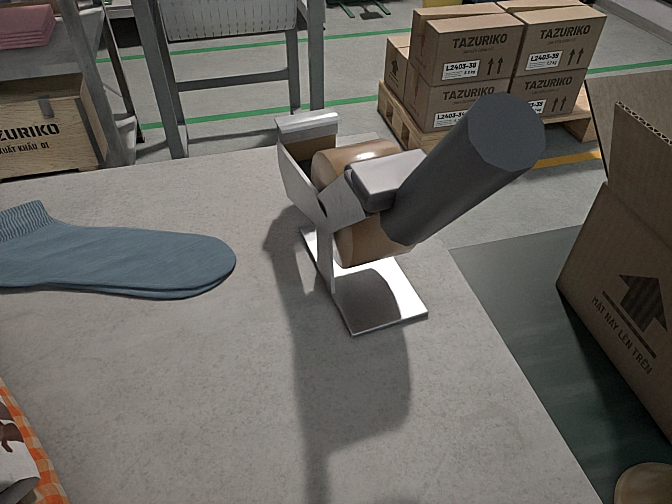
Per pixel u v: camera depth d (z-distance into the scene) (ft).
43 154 5.066
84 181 1.557
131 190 1.524
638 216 1.276
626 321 1.377
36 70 4.316
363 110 7.190
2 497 0.823
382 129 6.814
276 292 1.229
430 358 1.093
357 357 1.094
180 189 1.528
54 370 1.069
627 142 1.188
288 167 1.316
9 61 4.358
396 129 6.626
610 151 1.281
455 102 5.701
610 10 10.158
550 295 1.656
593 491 0.892
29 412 0.999
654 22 9.239
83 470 0.917
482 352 1.104
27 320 1.165
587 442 1.294
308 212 1.226
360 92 7.589
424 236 0.859
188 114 7.098
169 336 1.134
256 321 1.165
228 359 1.090
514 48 5.413
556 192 5.812
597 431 1.316
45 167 5.165
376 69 8.169
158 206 1.469
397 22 9.684
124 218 1.429
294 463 0.927
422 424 0.983
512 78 5.694
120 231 1.364
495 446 0.951
